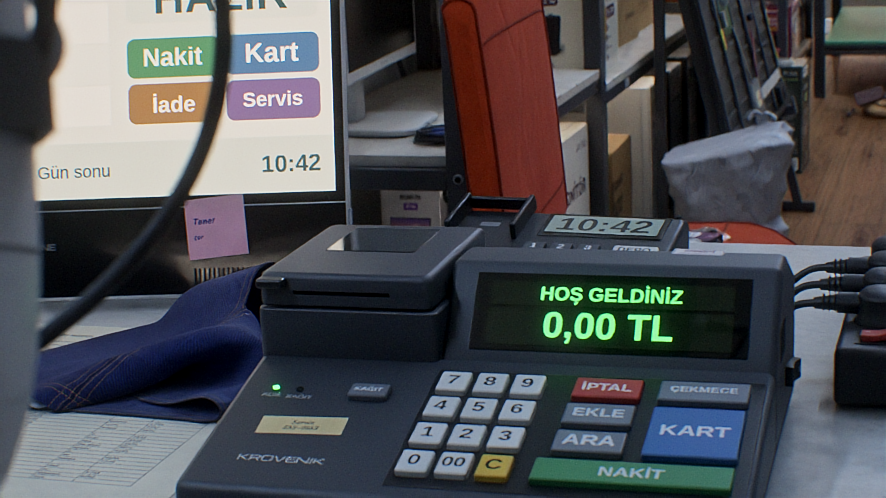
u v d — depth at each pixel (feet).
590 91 11.401
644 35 14.480
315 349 3.446
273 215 4.578
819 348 4.005
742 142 12.019
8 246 1.162
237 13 4.574
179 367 3.842
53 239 4.622
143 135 4.598
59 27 1.260
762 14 15.753
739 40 14.280
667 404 3.136
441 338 3.390
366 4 9.237
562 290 3.384
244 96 4.577
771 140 11.963
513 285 3.416
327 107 4.561
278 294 3.450
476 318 3.406
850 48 22.304
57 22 1.176
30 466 3.467
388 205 10.268
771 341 3.234
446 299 3.457
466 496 2.945
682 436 3.012
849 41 22.296
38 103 1.160
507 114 7.780
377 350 3.408
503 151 7.681
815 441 3.407
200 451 3.173
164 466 3.436
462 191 8.699
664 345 3.280
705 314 3.287
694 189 12.098
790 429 3.482
